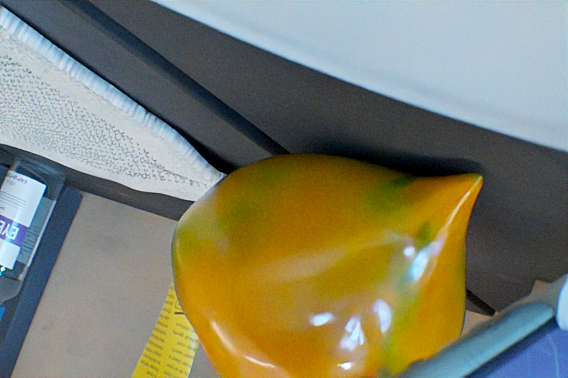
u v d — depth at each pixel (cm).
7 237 51.9
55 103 27.9
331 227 18.0
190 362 38.2
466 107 9.2
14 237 52.0
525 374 8.6
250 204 18.7
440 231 17.7
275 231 18.0
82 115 28.0
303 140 21.3
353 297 17.6
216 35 15.9
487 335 8.9
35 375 59.9
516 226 21.2
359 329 17.5
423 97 9.4
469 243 25.6
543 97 8.4
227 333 18.0
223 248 18.3
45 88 25.6
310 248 17.8
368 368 17.7
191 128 25.2
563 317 9.2
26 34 20.1
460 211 17.5
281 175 19.2
